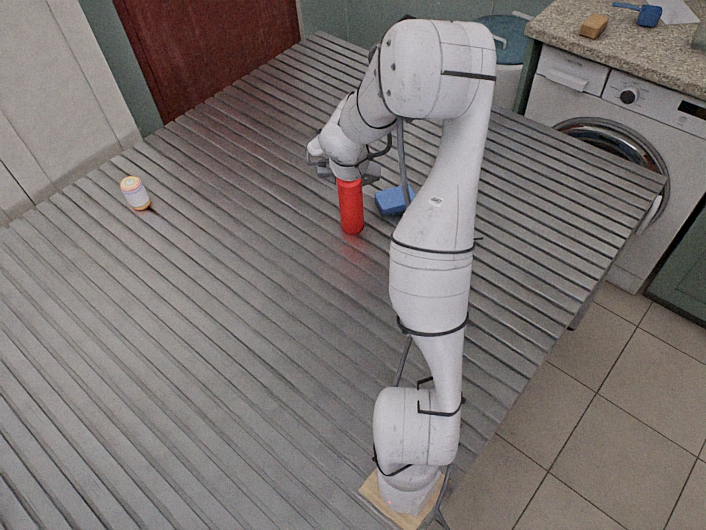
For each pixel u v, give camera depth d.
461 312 0.570
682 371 1.784
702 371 1.781
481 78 0.484
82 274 1.216
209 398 1.004
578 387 1.763
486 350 1.049
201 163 1.421
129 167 1.421
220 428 0.967
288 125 1.509
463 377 1.024
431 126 1.479
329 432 0.955
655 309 1.937
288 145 1.452
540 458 1.627
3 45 1.225
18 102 1.313
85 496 0.914
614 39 1.428
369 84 0.554
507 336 1.062
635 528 1.498
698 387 1.747
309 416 0.975
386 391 0.646
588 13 1.517
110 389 1.023
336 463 0.921
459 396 0.608
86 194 1.380
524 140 1.428
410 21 0.479
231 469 0.921
